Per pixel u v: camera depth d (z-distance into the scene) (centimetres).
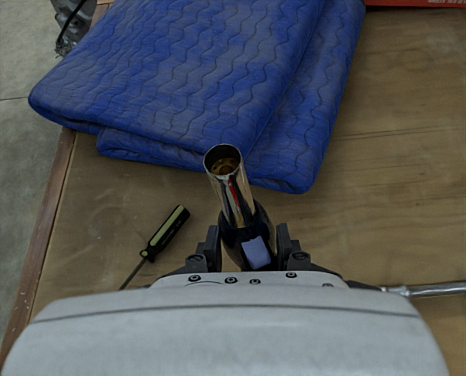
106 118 68.7
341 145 75.1
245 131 63.0
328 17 81.5
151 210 72.9
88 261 69.0
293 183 65.0
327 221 67.2
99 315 6.0
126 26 84.7
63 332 5.8
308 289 6.4
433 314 57.4
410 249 62.9
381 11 93.8
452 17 89.6
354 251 63.9
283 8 75.3
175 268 66.3
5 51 264.6
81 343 5.6
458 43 85.1
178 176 76.1
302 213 68.6
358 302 6.1
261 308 5.9
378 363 5.2
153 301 6.2
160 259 67.5
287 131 68.6
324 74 74.2
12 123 227.2
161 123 65.5
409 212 66.2
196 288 6.6
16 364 5.6
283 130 69.0
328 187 70.6
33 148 214.7
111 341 5.6
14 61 257.6
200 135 62.6
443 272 60.3
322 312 5.8
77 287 66.7
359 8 84.9
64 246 71.2
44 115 82.7
